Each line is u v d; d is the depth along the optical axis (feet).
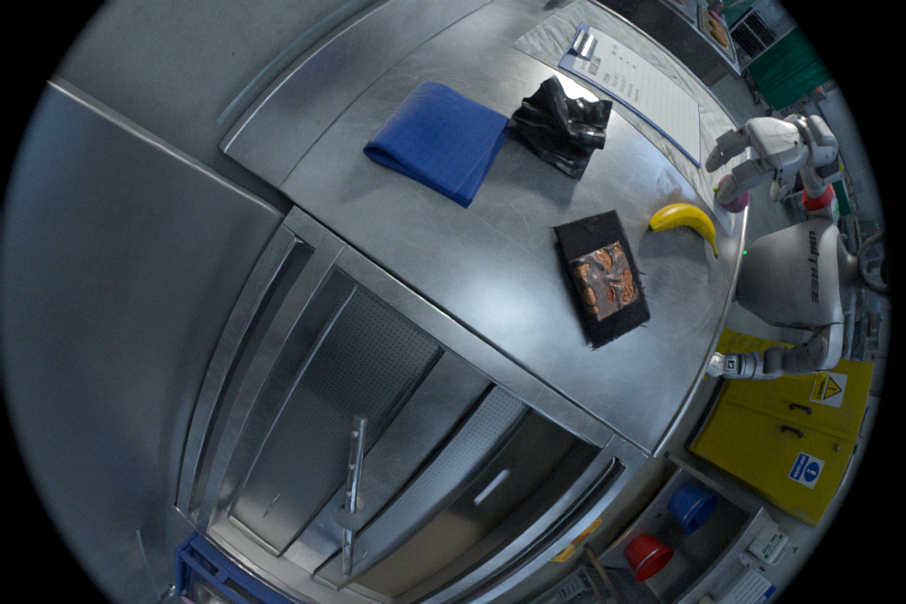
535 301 1.027
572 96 1.045
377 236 1.031
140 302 0.510
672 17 1.184
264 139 0.772
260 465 1.329
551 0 1.066
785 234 0.743
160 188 0.421
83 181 0.175
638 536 3.219
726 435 2.897
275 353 1.023
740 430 2.625
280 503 1.323
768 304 0.902
